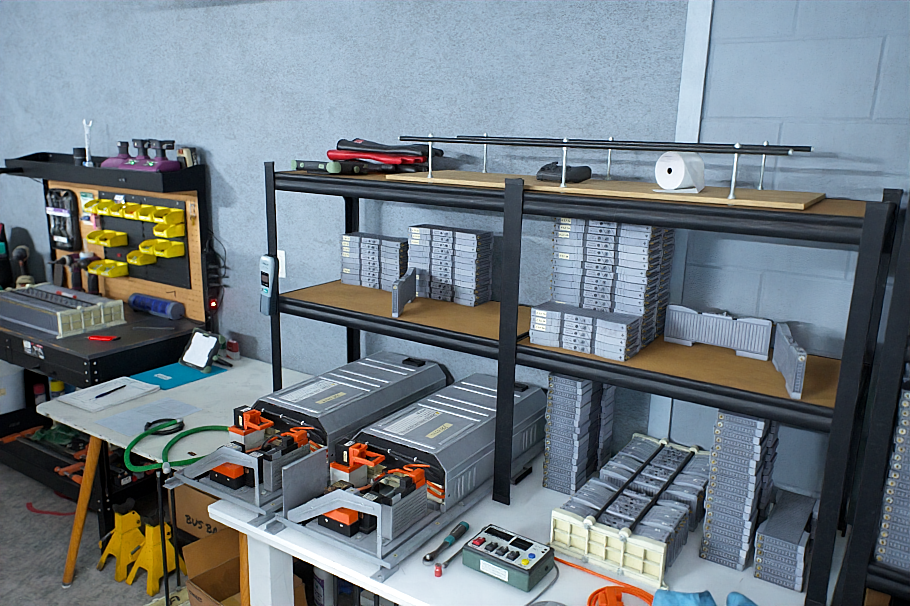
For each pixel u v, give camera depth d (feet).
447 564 5.910
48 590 9.561
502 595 5.579
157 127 11.140
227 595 9.124
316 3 9.022
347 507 5.934
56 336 10.299
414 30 8.324
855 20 6.020
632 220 5.722
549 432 7.072
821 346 6.613
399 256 8.271
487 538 5.968
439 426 7.061
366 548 5.952
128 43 11.134
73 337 10.290
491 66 7.879
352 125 9.074
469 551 5.848
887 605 5.625
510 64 7.753
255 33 9.673
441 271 8.014
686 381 5.732
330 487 6.355
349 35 8.839
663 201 5.688
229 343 10.812
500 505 6.876
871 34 5.985
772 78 6.424
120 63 11.330
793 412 5.344
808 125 6.340
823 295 6.526
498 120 7.954
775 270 6.704
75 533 9.437
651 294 6.515
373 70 8.742
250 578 7.082
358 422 7.558
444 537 6.331
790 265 6.626
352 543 6.019
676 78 6.858
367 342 9.620
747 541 5.877
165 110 10.963
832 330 6.539
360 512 6.166
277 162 9.900
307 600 9.430
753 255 6.782
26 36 12.566
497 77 7.865
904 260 4.769
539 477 7.432
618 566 5.859
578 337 6.340
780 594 5.681
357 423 7.547
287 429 7.506
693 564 6.032
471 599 5.525
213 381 9.923
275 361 8.295
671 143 6.582
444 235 7.886
